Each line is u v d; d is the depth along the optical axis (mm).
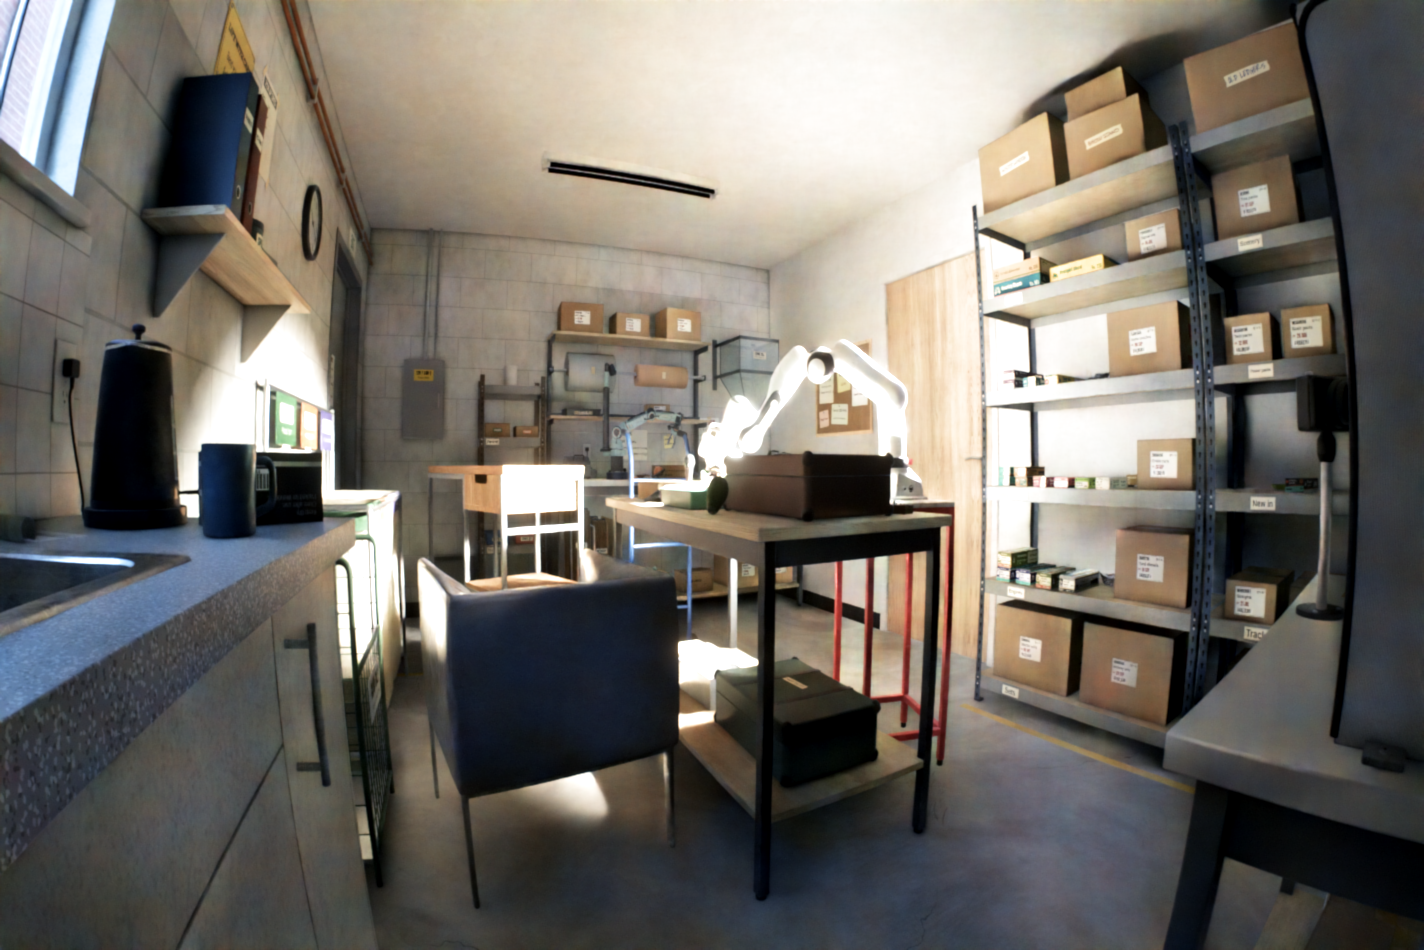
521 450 4823
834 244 4823
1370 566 263
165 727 283
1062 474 2879
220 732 378
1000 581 2731
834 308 4844
